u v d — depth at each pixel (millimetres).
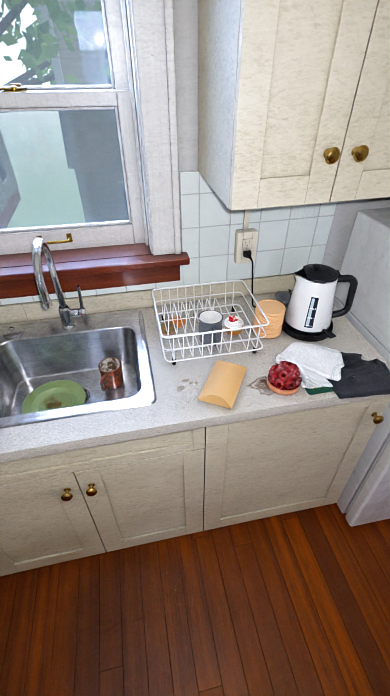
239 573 1496
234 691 1231
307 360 1109
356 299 1318
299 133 779
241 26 647
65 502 1147
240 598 1430
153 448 1069
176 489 1252
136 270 1280
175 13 889
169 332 1255
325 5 654
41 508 1155
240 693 1227
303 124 769
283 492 1436
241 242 1259
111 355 1351
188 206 1183
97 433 933
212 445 1110
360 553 1554
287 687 1238
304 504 1531
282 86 718
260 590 1450
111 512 1247
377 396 1064
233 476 1274
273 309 1192
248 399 1019
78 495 1137
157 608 1407
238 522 1514
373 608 1406
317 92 737
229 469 1238
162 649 1315
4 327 1288
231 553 1554
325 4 653
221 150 854
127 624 1370
